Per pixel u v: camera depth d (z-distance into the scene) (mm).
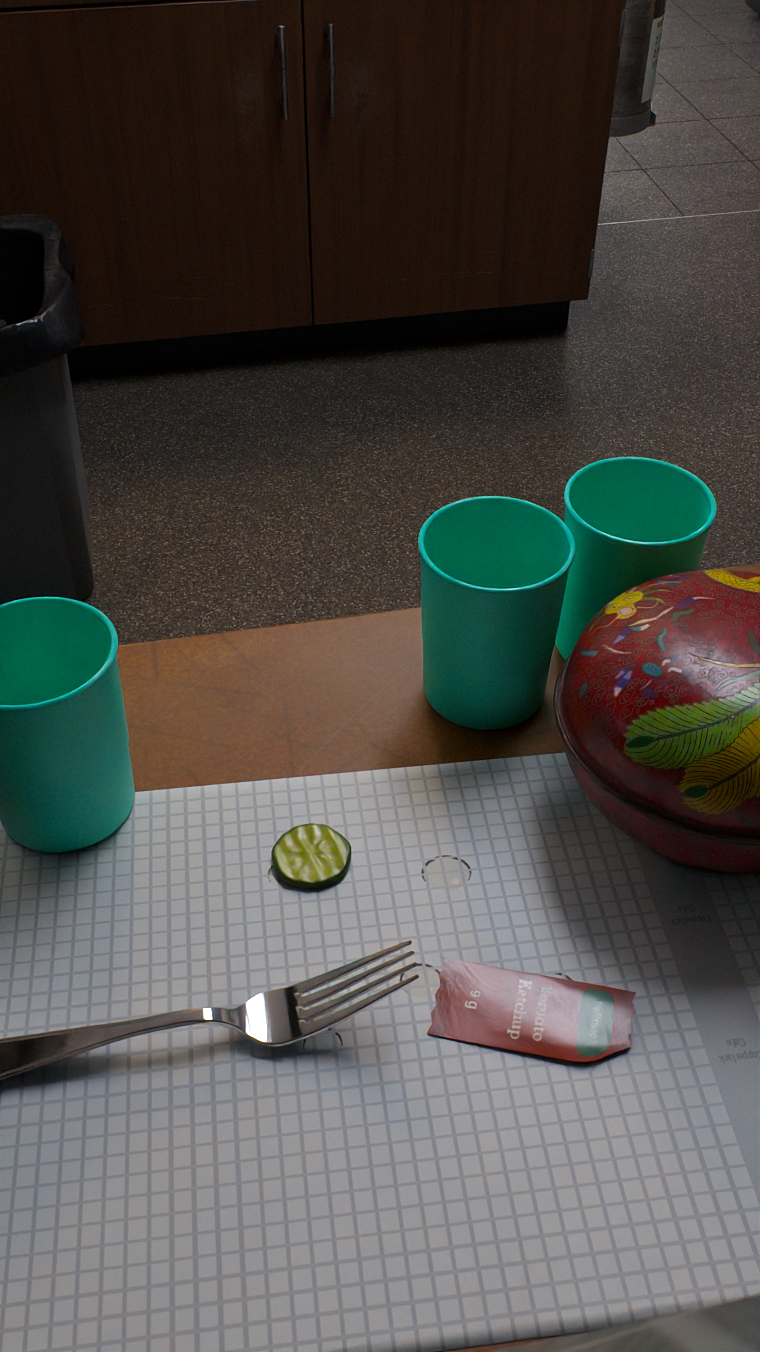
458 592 589
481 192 2427
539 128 2365
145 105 2200
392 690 673
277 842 592
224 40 2154
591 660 554
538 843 597
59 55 2119
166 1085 507
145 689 673
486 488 2320
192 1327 442
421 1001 535
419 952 553
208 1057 516
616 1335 67
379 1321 443
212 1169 482
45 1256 459
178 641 701
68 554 2003
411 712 661
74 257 2357
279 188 2345
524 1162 484
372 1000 508
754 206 3215
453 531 639
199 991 538
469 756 639
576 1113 499
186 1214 470
